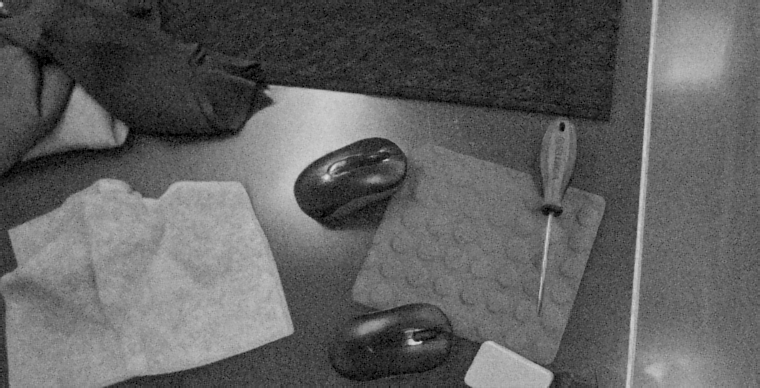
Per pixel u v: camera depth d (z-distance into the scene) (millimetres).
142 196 475
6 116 457
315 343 446
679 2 1388
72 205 462
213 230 447
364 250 464
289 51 503
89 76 441
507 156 484
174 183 434
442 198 471
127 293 433
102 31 455
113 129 478
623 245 466
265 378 440
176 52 473
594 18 512
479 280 454
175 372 441
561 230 464
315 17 512
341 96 497
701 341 1193
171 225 439
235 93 480
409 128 490
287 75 498
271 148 486
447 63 501
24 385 435
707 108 1320
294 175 480
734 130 1307
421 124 491
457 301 450
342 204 445
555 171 446
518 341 443
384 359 409
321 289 457
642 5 520
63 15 465
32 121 452
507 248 461
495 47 504
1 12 506
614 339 448
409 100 497
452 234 463
